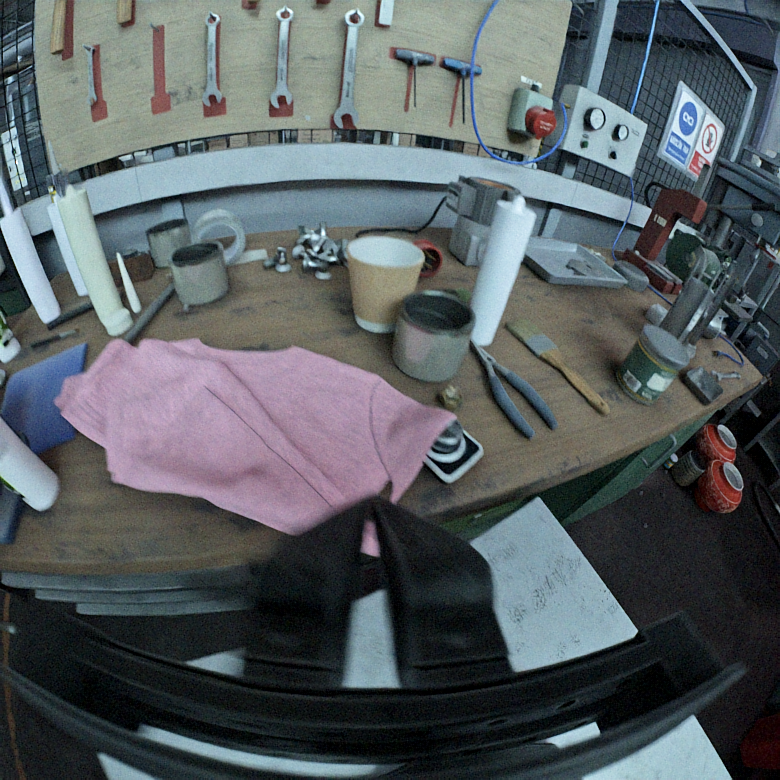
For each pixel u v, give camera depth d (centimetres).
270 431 31.6
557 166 81.9
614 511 125.0
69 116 33.5
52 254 55.6
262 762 13.1
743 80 48.3
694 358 57.4
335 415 35.7
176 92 41.9
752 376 59.1
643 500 129.5
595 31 46.7
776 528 114.0
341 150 62.1
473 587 6.2
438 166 70.5
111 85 33.8
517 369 45.0
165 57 35.0
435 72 53.8
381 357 43.4
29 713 33.1
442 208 86.2
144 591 32.4
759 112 90.4
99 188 47.5
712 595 92.8
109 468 25.7
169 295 48.2
